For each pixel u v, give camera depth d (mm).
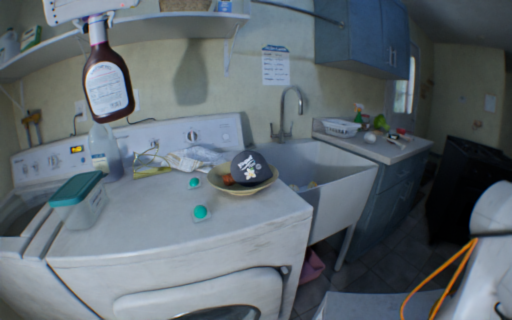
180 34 679
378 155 809
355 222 917
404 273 953
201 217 373
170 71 780
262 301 434
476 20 715
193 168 606
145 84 745
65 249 209
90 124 662
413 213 1605
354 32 793
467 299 79
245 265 400
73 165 530
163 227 344
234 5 779
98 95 262
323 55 1019
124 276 266
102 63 236
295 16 941
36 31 230
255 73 976
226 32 738
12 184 328
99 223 316
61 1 92
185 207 421
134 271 275
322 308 347
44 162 446
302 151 1146
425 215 1505
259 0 596
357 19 773
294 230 429
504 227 67
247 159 502
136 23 449
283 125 1098
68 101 558
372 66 944
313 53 1084
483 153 768
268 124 1120
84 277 219
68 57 468
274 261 442
